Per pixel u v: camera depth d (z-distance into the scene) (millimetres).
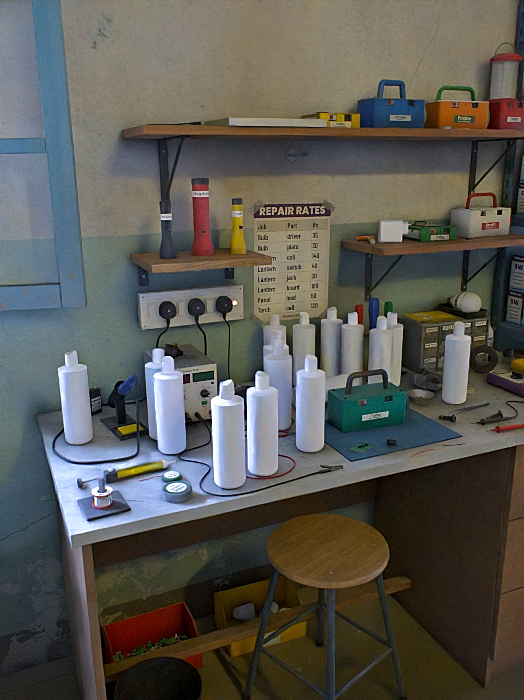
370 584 1973
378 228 1924
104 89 1524
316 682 1763
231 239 1624
